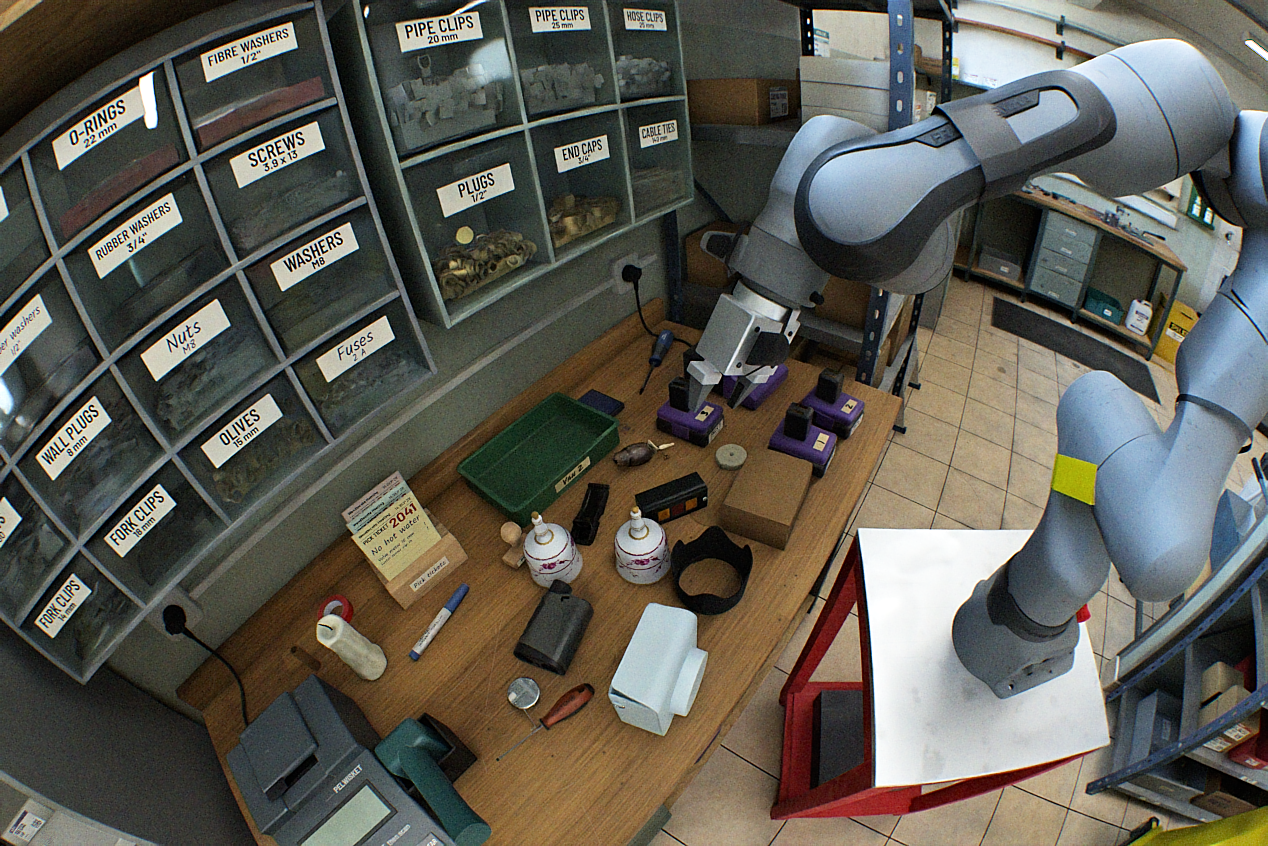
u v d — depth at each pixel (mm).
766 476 676
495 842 405
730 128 764
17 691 147
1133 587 225
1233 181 91
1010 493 1630
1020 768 386
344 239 396
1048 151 166
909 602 576
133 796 237
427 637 597
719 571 642
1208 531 168
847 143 249
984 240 3133
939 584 584
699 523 706
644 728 476
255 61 235
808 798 685
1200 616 574
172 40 213
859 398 865
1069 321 2566
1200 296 1716
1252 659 357
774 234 375
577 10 471
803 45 1204
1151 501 216
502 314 802
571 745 490
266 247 337
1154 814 510
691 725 493
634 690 411
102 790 193
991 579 501
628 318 1064
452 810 330
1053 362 2227
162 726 400
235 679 556
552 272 852
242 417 376
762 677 1203
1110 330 2290
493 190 527
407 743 400
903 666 513
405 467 759
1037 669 442
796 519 686
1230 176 93
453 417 805
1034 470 1685
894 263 255
